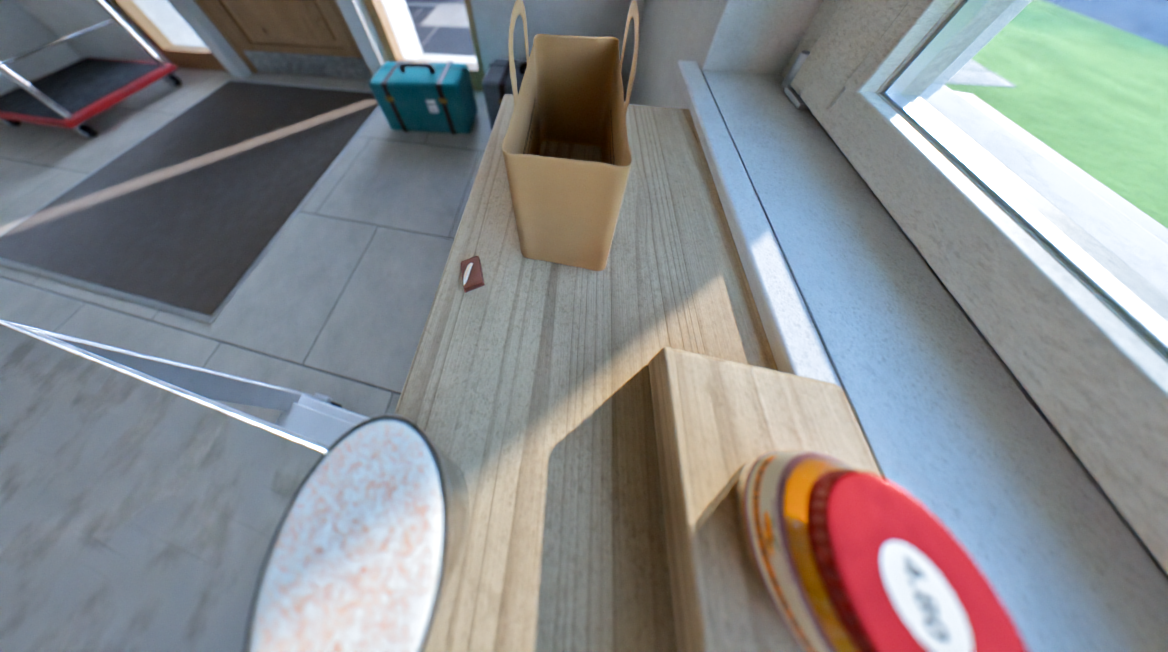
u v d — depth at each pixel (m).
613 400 0.274
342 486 0.158
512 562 0.216
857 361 0.268
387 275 1.047
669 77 0.818
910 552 0.125
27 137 1.725
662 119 0.533
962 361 0.263
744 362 0.287
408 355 0.878
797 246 0.342
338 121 1.655
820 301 0.302
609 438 0.257
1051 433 0.231
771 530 0.154
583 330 0.314
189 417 0.256
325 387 0.837
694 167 0.454
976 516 0.206
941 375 0.258
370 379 0.844
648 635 0.193
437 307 0.337
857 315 0.292
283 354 0.898
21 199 1.393
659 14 0.967
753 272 0.329
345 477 0.161
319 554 0.143
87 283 1.085
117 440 0.249
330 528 0.149
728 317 0.314
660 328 0.311
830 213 0.368
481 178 0.463
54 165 1.544
